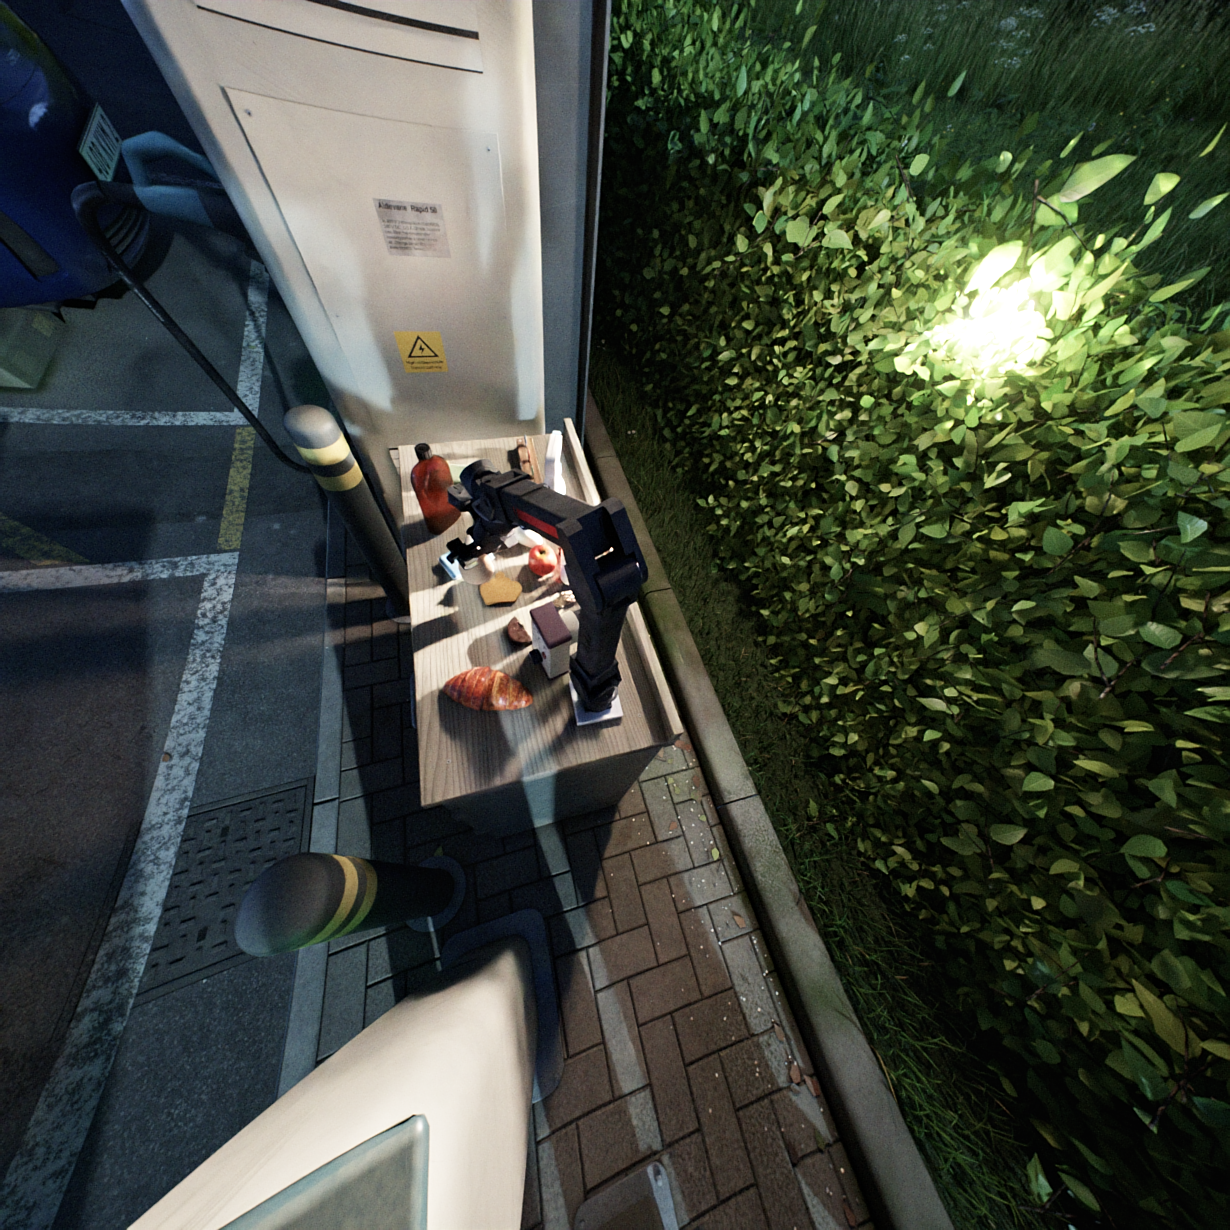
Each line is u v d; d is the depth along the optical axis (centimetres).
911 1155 117.9
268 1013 125.0
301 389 255.3
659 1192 116.1
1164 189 98.5
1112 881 102.7
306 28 80.3
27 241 223.5
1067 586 96.6
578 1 120.6
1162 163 511.3
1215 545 80.9
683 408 228.0
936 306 116.8
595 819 154.5
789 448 151.3
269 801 149.1
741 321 173.1
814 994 129.2
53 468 209.0
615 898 143.4
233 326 276.0
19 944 130.3
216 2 77.9
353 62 83.5
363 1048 51.8
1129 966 96.3
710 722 166.5
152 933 131.6
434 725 81.9
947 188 145.0
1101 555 92.2
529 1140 118.0
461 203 98.6
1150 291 110.1
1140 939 94.5
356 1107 33.2
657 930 140.5
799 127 157.9
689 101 197.0
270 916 62.3
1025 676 105.2
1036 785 98.6
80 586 181.8
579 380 195.4
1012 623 105.0
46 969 128.1
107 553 190.2
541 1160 116.9
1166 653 82.3
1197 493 83.0
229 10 78.4
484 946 128.0
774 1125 123.9
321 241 98.5
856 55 653.5
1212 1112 85.9
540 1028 126.6
